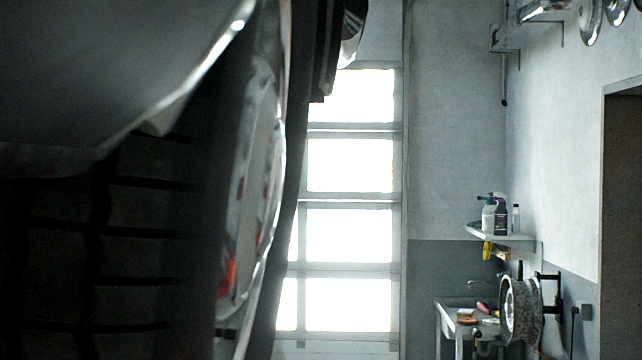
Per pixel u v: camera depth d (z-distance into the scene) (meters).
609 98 3.613
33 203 0.345
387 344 5.812
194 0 0.181
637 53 3.245
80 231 0.347
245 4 0.227
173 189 0.363
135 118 0.219
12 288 0.352
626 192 3.619
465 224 5.828
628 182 3.618
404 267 5.743
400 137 5.773
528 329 4.205
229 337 0.711
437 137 5.822
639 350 3.631
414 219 5.839
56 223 0.347
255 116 0.574
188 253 0.367
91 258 0.351
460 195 5.825
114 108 0.194
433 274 5.843
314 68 1.060
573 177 4.099
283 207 0.869
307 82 0.854
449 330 5.364
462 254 5.833
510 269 5.548
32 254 0.347
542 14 4.789
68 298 0.350
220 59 0.375
